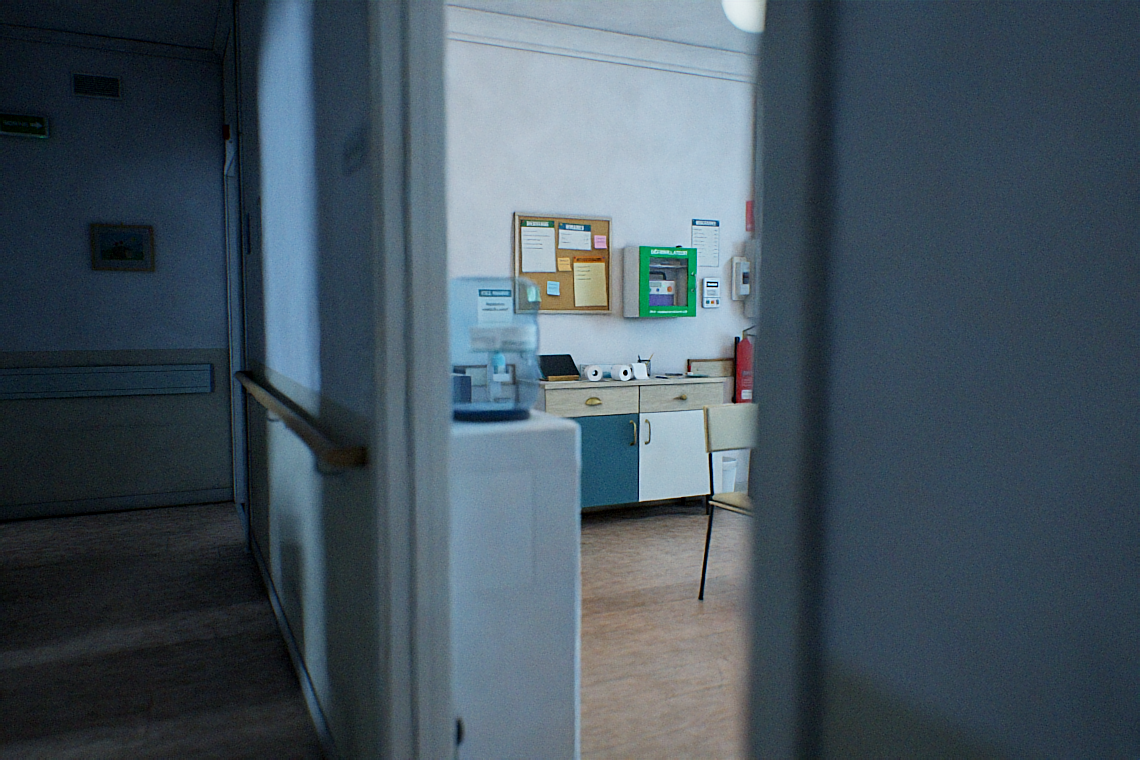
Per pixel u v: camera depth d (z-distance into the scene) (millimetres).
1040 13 379
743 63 5377
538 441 1871
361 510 1804
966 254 419
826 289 508
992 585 411
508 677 1880
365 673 1823
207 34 4941
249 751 2348
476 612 1836
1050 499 383
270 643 3121
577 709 1964
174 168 5229
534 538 1884
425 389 1591
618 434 4758
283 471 3073
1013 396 398
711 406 3572
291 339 2750
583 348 5086
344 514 1988
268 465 3555
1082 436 368
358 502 1831
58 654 3019
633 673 2860
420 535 1606
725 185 5446
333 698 2222
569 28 4790
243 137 4127
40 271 4963
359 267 1740
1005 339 401
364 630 1818
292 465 2833
